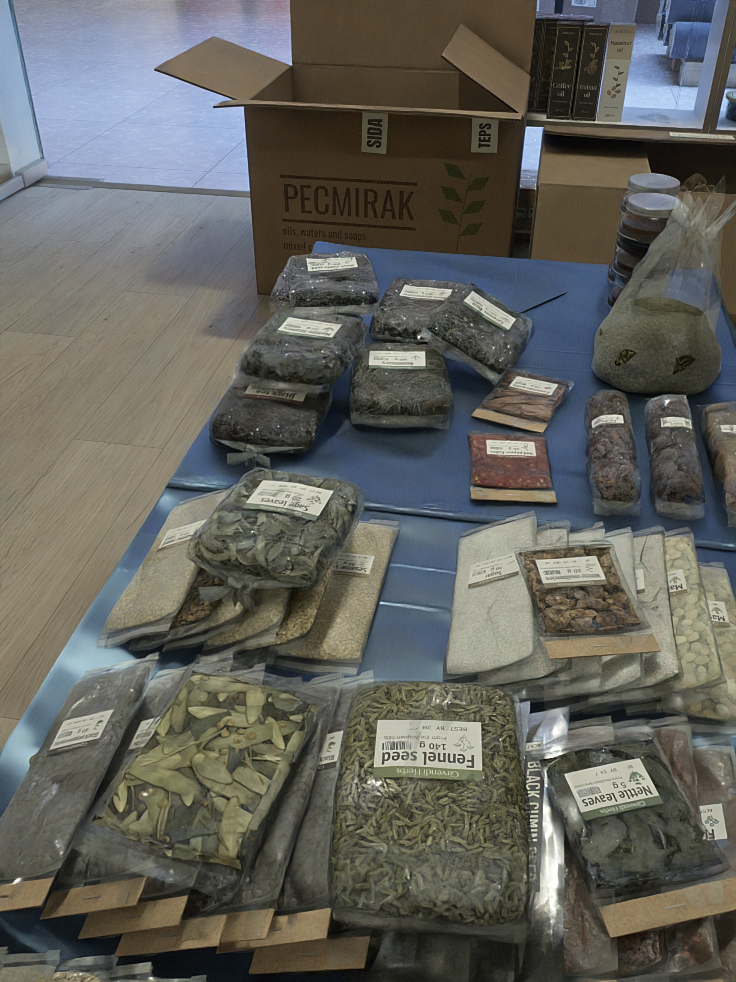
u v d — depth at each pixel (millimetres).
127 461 1752
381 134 2095
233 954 482
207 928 461
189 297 2381
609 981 438
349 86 2478
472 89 2426
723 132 2421
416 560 747
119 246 2676
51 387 1986
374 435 903
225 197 3048
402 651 663
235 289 2425
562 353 1050
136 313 2298
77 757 551
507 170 2093
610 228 1944
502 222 2165
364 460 865
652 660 615
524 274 1241
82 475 1712
